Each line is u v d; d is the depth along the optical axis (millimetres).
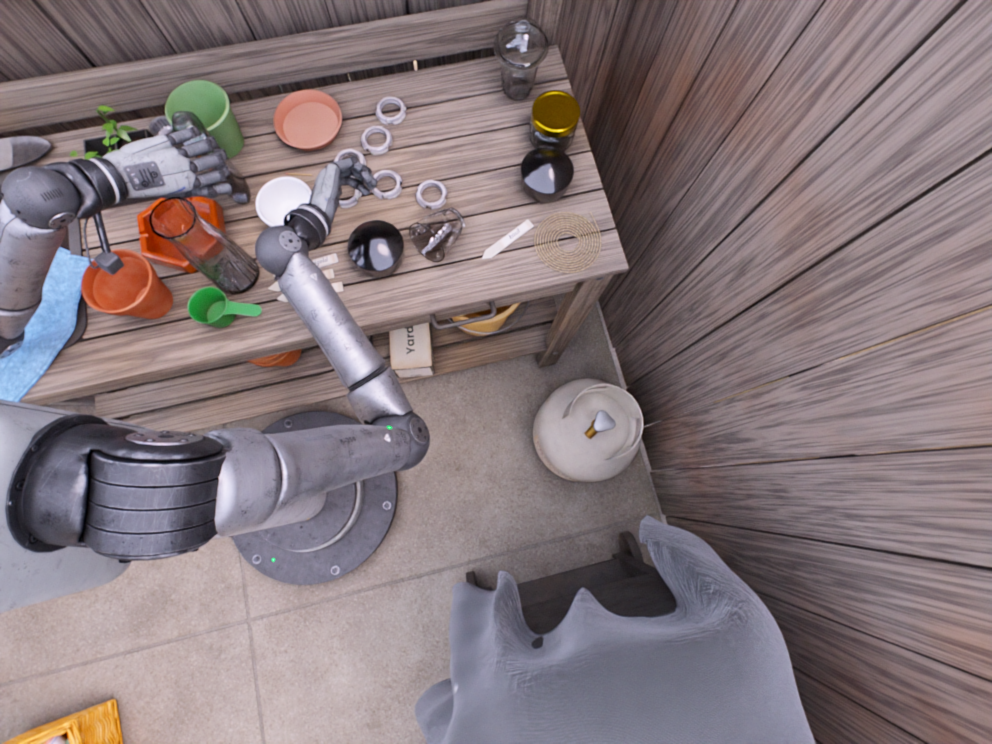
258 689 1552
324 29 958
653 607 901
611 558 1662
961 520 634
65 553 490
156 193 731
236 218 965
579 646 707
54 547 474
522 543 1665
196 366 988
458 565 1646
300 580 1578
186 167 735
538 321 1586
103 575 547
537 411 1764
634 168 1304
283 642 1581
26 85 914
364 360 758
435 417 1750
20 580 445
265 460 526
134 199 954
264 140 1004
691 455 1358
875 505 765
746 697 646
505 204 986
